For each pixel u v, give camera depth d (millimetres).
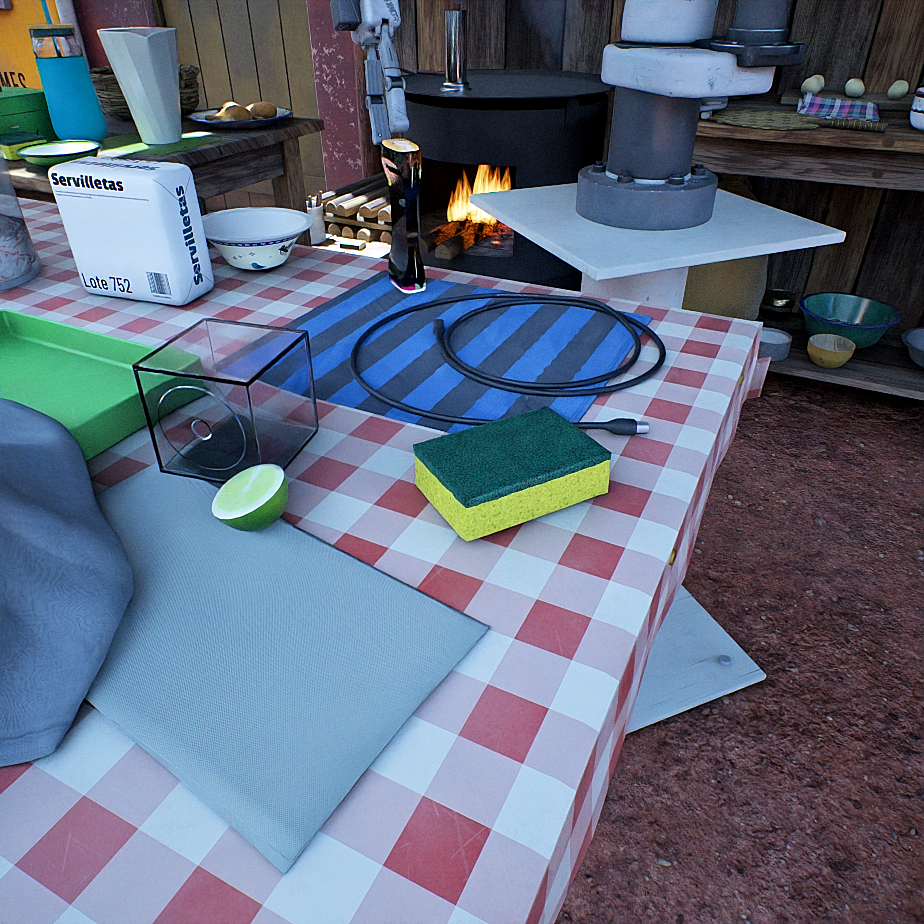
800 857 984
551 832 269
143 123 1385
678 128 810
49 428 429
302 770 285
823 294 2077
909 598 1395
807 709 1185
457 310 690
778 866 975
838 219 2165
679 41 760
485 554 398
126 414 492
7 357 598
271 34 3059
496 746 298
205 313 688
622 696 346
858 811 1037
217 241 726
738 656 1259
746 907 931
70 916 244
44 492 374
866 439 1876
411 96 2099
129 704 311
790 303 2082
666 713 1161
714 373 580
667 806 1045
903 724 1160
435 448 431
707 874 967
